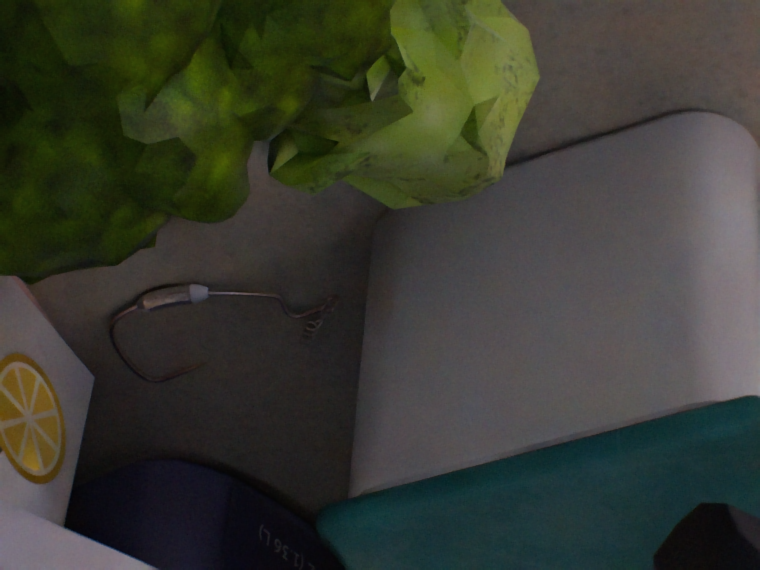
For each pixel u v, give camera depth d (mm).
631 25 534
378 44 406
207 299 622
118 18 375
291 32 395
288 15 393
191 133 387
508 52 505
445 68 484
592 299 519
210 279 616
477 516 499
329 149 486
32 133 390
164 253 609
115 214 395
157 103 385
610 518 496
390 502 504
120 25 376
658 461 479
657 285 511
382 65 455
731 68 543
